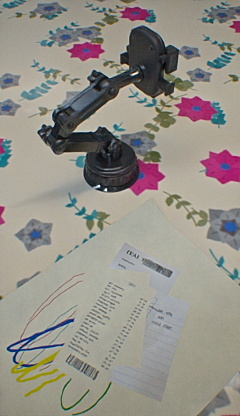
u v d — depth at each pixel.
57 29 0.802
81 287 0.440
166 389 0.374
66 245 0.476
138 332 0.407
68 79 0.693
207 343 0.402
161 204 0.517
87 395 0.371
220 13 0.847
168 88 0.446
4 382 0.378
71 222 0.498
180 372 0.384
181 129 0.610
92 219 0.501
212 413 0.362
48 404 0.366
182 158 0.570
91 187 0.535
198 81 0.690
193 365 0.388
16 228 0.492
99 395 0.371
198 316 0.420
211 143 0.590
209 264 0.459
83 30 0.800
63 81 0.689
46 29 0.802
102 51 0.750
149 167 0.559
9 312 0.418
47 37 0.782
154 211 0.494
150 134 0.603
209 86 0.681
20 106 0.645
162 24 0.816
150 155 0.574
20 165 0.560
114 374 0.382
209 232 0.489
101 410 0.363
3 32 0.794
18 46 0.761
